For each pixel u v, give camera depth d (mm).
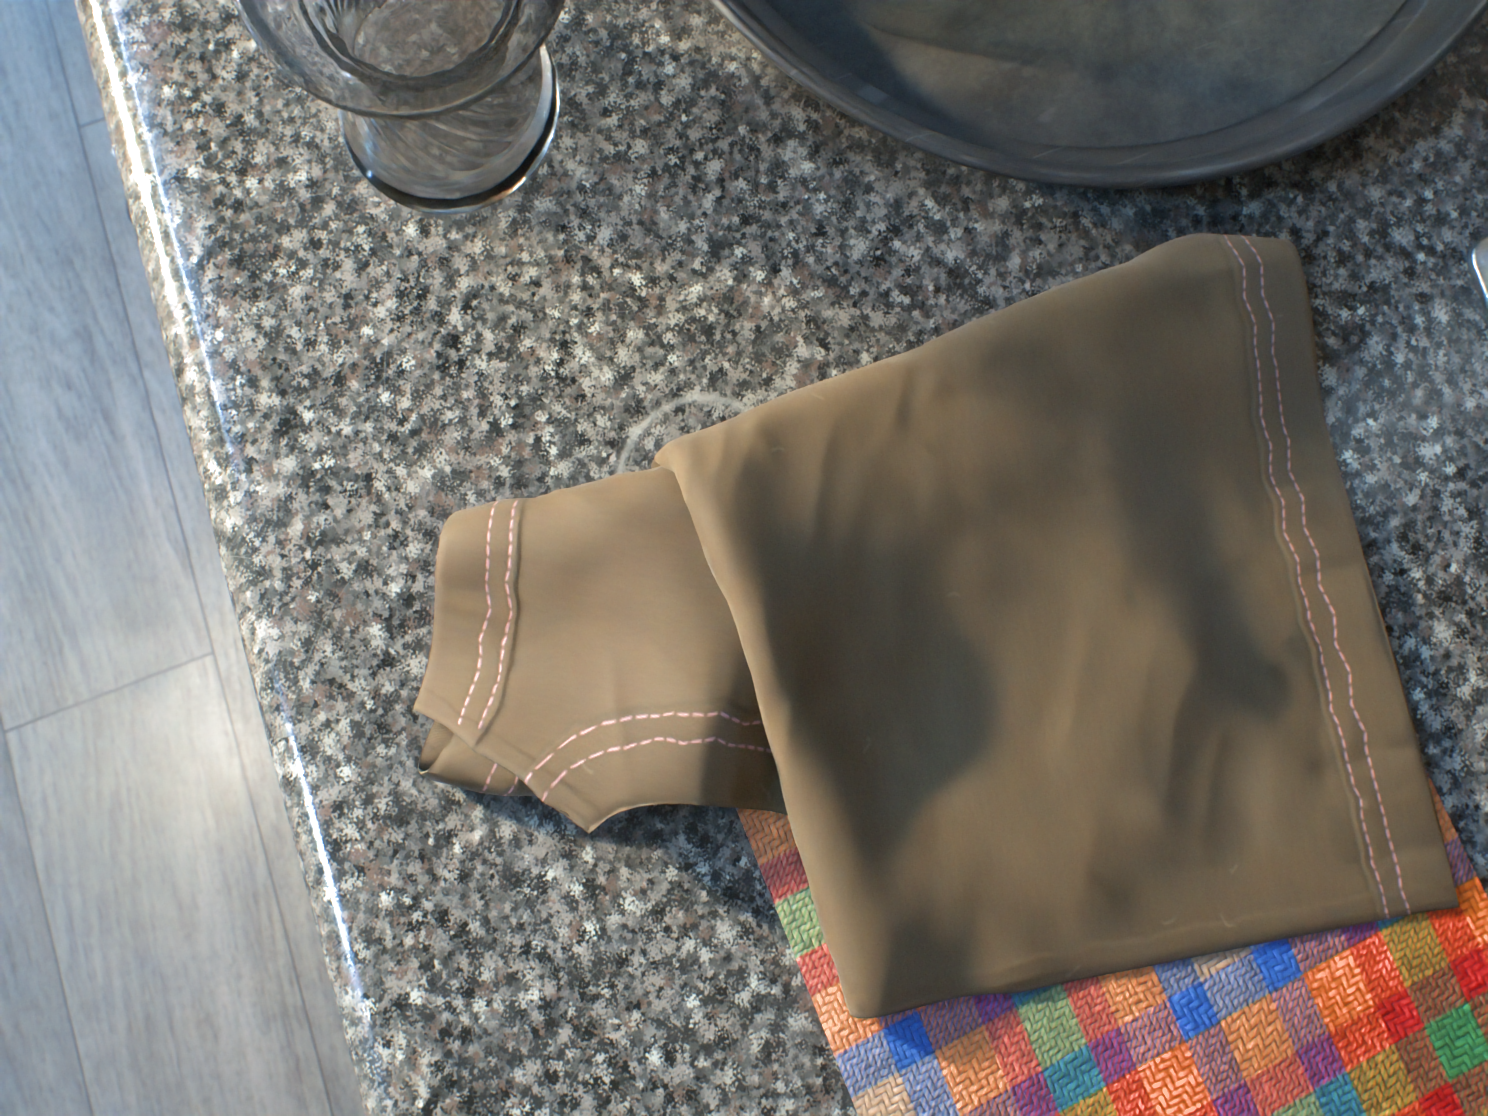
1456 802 411
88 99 1391
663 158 436
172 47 433
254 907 1264
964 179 439
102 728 1285
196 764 1283
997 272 434
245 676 1299
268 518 409
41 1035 1237
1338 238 441
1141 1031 394
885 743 397
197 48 434
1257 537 417
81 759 1280
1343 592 416
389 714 402
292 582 406
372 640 405
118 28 434
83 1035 1238
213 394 415
